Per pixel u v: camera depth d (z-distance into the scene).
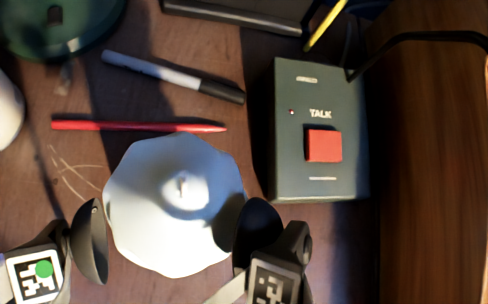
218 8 0.300
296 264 0.081
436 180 0.231
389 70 0.314
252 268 0.091
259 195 0.271
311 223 0.277
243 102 0.280
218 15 0.301
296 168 0.256
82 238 0.106
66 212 0.220
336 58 0.346
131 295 0.217
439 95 0.238
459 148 0.211
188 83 0.271
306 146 0.259
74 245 0.107
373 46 0.349
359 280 0.274
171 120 0.268
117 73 0.266
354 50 0.359
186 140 0.134
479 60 0.197
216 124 0.279
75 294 0.204
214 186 0.118
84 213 0.112
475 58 0.201
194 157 0.124
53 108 0.239
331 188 0.263
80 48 0.250
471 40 0.139
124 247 0.117
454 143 0.217
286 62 0.268
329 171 0.265
